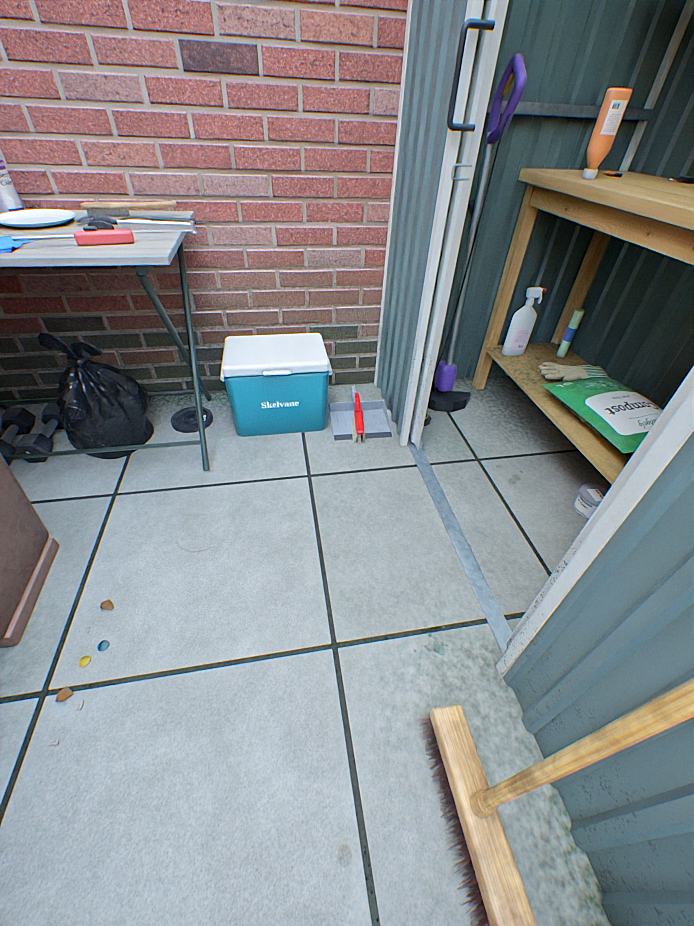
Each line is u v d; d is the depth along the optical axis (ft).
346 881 2.224
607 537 1.898
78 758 2.593
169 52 3.604
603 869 2.211
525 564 3.848
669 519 1.634
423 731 2.733
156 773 2.550
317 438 5.199
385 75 3.957
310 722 2.793
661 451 1.582
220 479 4.564
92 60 3.565
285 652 3.152
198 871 2.232
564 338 5.510
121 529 3.982
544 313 6.015
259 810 2.435
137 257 3.001
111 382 4.286
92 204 3.834
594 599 2.091
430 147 3.525
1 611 2.998
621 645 1.892
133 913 2.108
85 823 2.363
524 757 2.688
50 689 2.894
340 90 3.974
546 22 3.860
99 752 2.621
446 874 2.261
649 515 1.692
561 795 2.530
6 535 3.113
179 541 3.899
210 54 3.651
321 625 3.319
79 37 3.451
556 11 3.821
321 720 2.805
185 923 2.089
